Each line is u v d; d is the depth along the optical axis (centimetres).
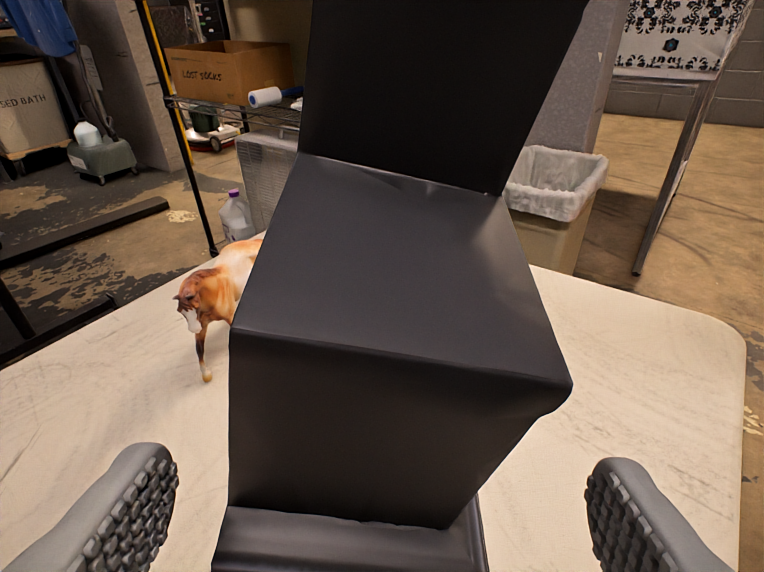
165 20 620.2
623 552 8.0
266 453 13.7
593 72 143.5
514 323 12.6
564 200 126.2
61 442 46.7
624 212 248.5
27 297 198.7
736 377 51.0
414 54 15.1
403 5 14.2
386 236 14.4
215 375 53.8
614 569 8.1
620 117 405.3
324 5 14.2
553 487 40.8
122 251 230.5
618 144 344.1
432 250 14.4
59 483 42.9
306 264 12.4
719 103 369.9
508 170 17.7
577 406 48.2
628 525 7.7
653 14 149.6
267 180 170.7
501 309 12.9
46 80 318.5
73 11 294.7
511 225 16.9
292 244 12.9
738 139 342.4
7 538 38.9
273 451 13.7
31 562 6.2
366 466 14.2
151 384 52.9
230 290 50.3
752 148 324.9
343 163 17.6
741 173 287.9
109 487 7.5
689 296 183.7
